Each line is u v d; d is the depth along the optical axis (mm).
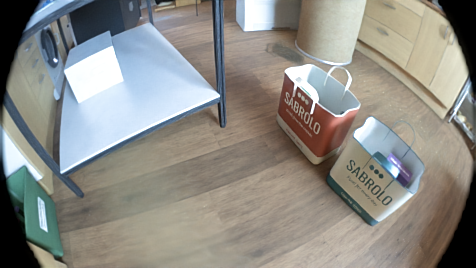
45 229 575
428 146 1086
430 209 783
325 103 1061
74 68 845
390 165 550
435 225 710
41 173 720
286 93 1007
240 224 831
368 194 733
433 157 1021
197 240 779
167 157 1040
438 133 1171
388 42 1506
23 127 460
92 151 769
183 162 1024
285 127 1128
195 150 1072
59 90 1388
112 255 689
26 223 433
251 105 1291
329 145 916
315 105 841
